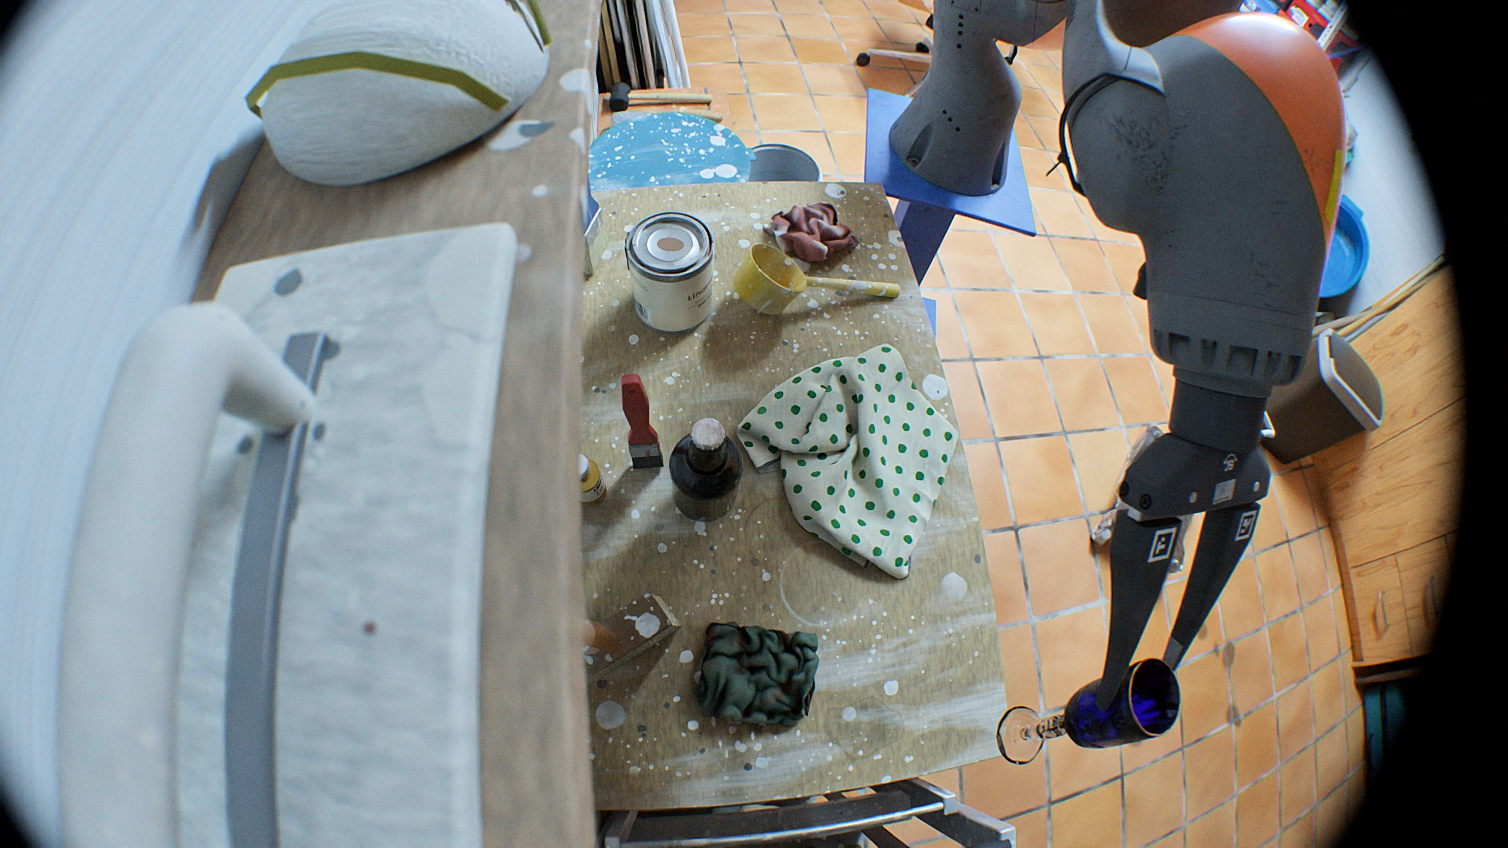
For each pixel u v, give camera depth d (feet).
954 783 3.775
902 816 1.532
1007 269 5.790
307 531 0.374
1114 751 3.720
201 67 0.476
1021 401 5.127
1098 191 0.760
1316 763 3.182
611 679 1.855
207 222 0.545
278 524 0.360
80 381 0.359
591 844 0.352
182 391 0.251
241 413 0.336
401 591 0.358
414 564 0.366
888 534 1.993
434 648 0.343
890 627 1.902
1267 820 3.062
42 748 0.236
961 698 1.781
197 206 0.522
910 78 7.287
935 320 5.449
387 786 0.303
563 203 0.540
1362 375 3.357
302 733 0.313
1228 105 0.502
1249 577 4.226
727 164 3.212
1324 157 0.445
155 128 0.424
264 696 0.309
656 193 2.726
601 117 4.725
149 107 0.406
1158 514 0.736
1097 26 0.657
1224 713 3.684
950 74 2.510
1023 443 4.950
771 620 1.929
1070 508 4.675
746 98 6.967
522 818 0.328
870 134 3.218
